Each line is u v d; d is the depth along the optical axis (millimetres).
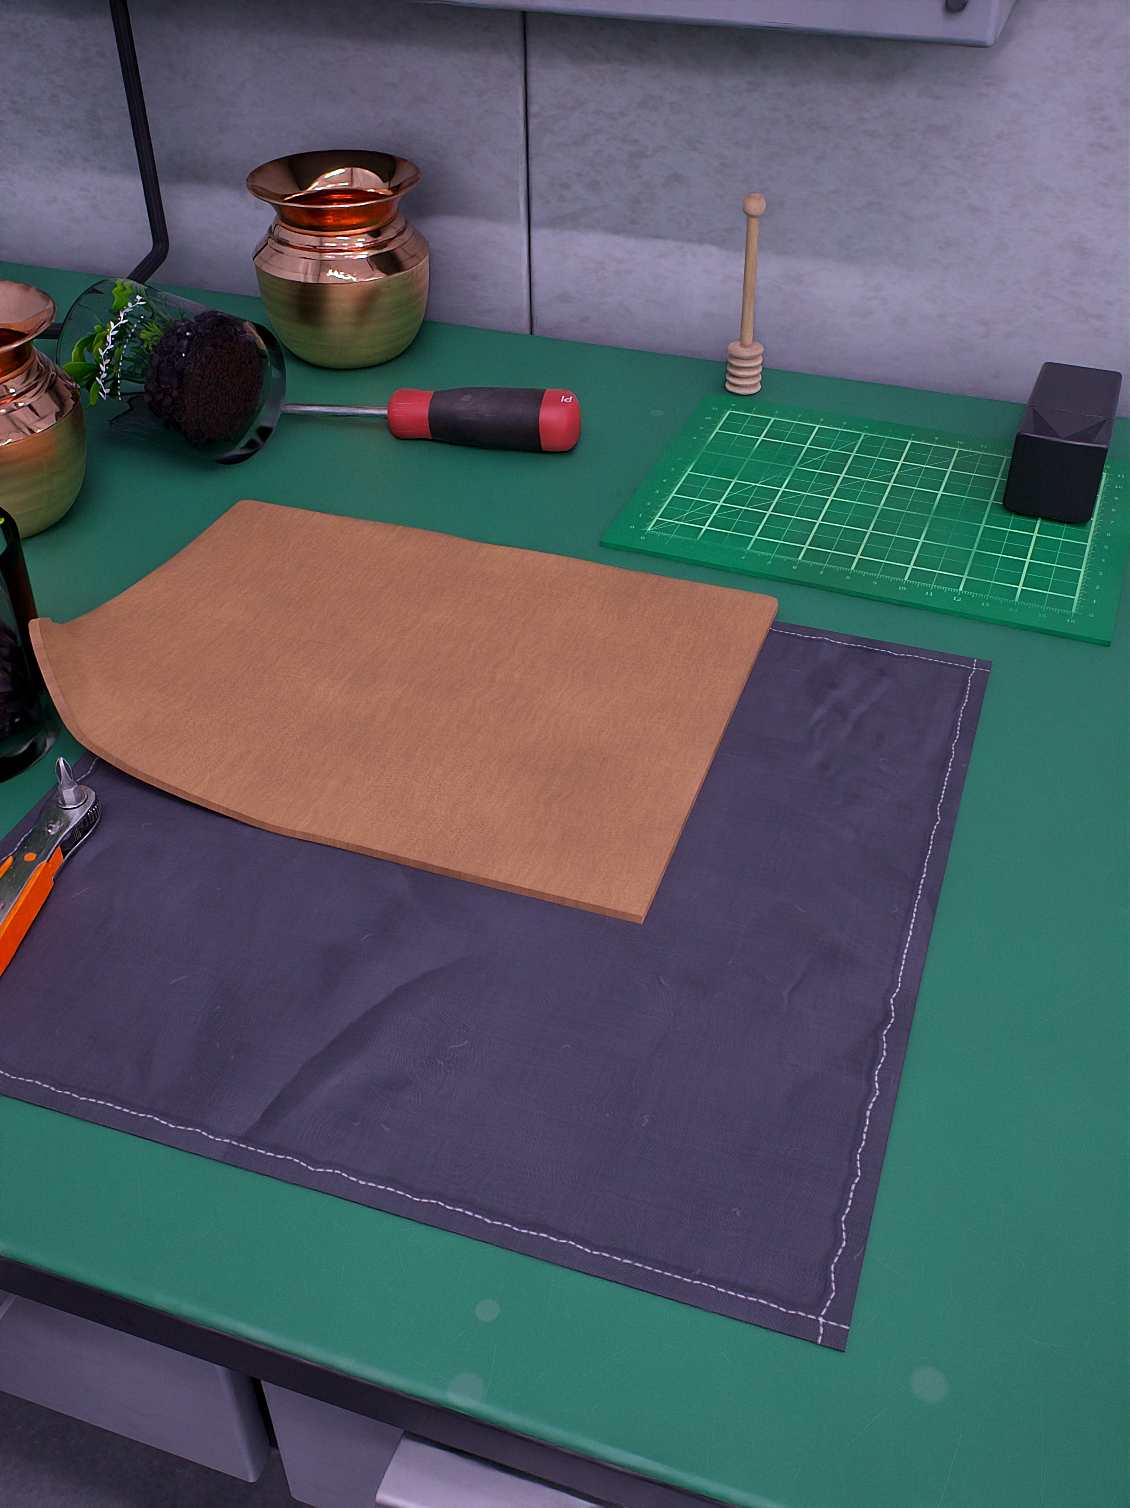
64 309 952
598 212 870
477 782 576
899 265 831
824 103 793
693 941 516
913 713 617
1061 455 709
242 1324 406
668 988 499
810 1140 451
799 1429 383
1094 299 808
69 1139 453
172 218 967
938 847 553
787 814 568
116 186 966
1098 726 611
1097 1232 427
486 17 824
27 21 916
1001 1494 370
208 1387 484
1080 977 504
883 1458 377
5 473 689
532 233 892
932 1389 391
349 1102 463
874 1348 400
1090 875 542
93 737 570
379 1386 396
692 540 722
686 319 892
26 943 516
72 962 509
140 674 615
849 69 778
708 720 607
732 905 530
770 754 596
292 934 519
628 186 855
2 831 563
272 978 503
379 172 872
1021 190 786
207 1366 474
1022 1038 483
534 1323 406
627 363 886
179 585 680
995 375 851
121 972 506
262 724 602
